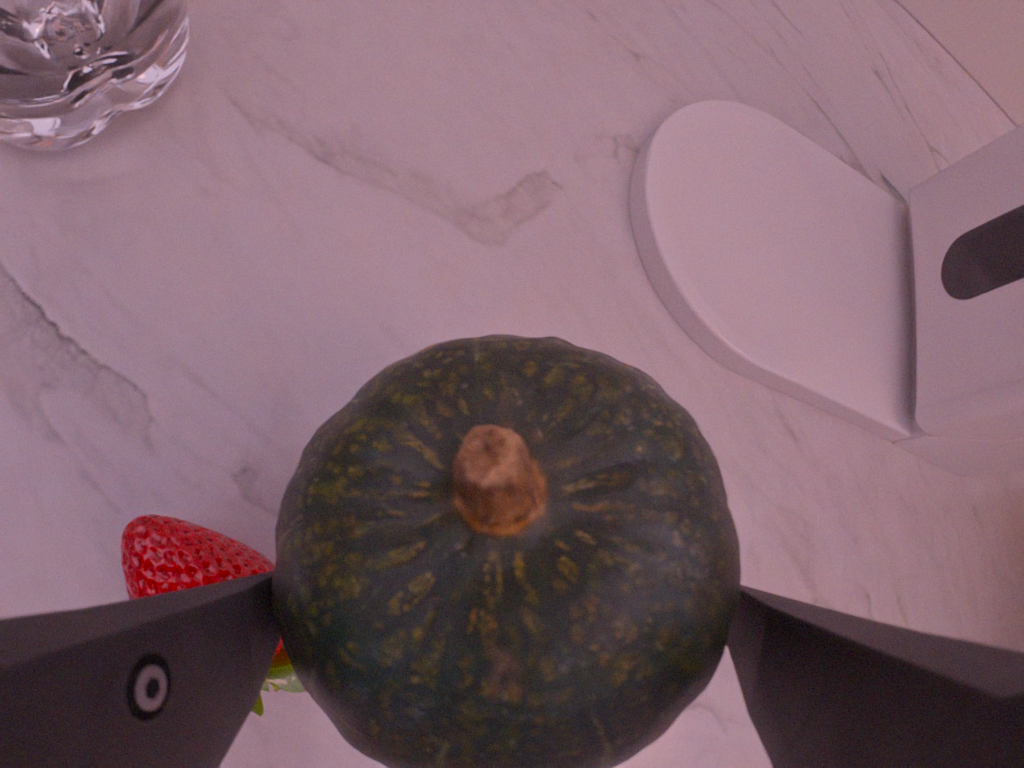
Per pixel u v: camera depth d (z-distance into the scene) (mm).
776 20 272
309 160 178
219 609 75
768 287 217
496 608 69
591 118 214
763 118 229
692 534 74
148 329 154
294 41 185
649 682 67
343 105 185
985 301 184
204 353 158
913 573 223
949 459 229
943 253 209
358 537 75
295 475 89
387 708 67
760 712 78
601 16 230
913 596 221
